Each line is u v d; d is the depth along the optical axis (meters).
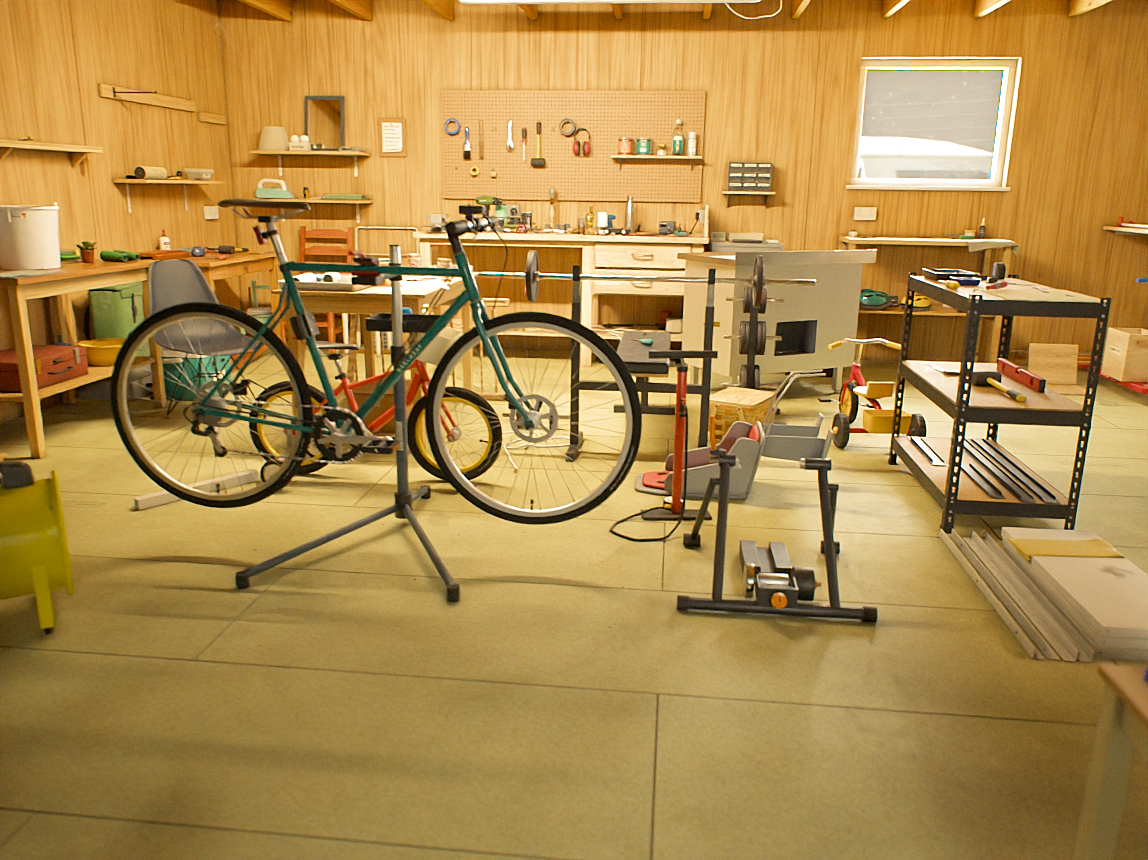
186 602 2.693
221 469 3.958
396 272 2.799
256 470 3.814
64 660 2.356
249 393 5.413
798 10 5.969
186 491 3.068
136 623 2.560
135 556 3.020
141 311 5.370
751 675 2.330
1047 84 6.180
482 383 5.288
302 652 2.414
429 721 2.109
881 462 4.199
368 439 2.876
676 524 3.265
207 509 3.467
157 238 5.999
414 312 4.080
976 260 6.511
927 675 2.342
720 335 5.238
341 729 2.073
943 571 2.991
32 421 4.025
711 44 6.353
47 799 1.824
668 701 2.206
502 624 2.584
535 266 4.166
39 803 1.812
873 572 2.976
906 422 4.271
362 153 6.621
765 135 6.461
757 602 2.628
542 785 1.888
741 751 2.013
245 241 7.078
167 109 6.053
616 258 6.160
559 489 3.756
